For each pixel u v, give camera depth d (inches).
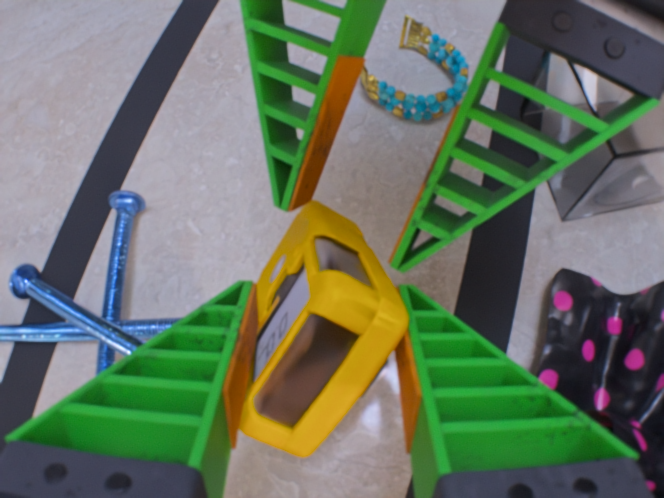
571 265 10.51
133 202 11.09
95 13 14.39
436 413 3.74
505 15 3.95
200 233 11.34
